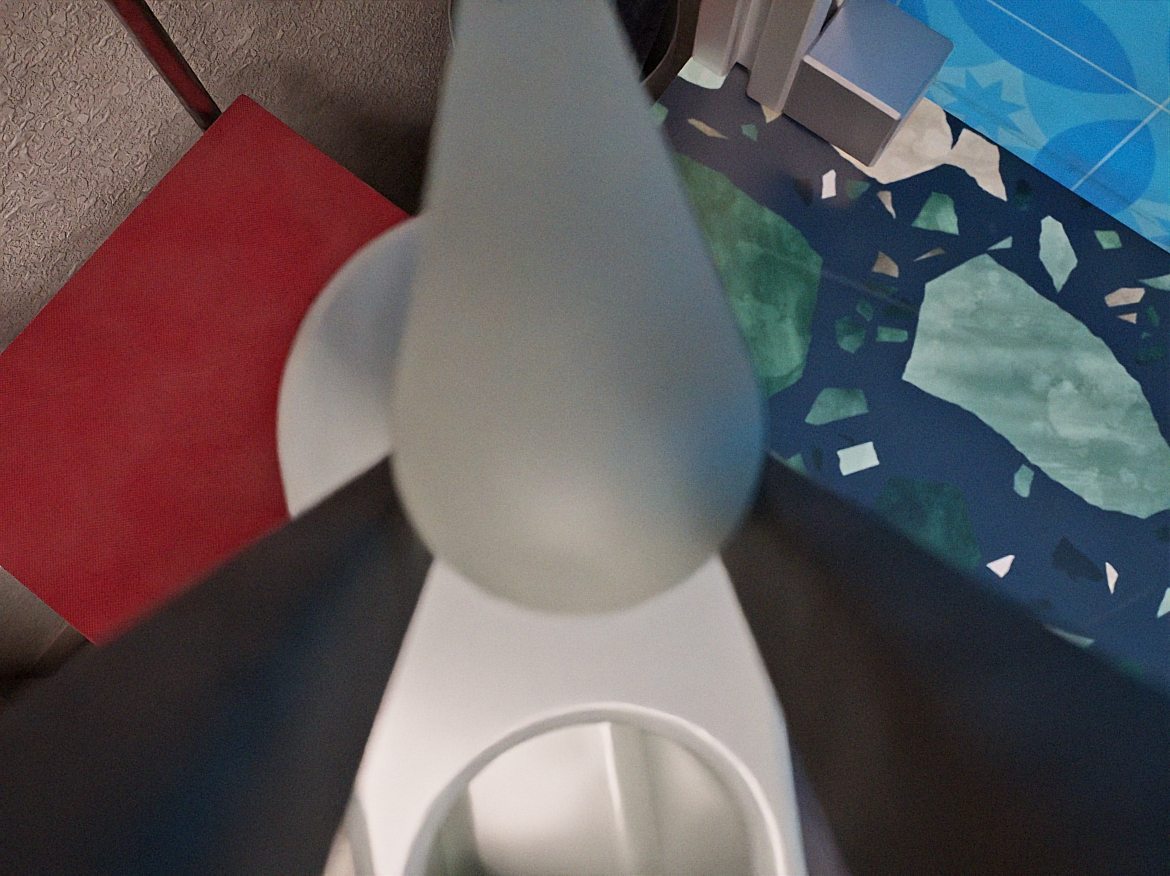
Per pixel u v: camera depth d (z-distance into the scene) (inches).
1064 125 13.06
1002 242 13.85
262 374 22.56
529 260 2.99
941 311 13.64
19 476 22.04
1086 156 13.28
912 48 12.86
